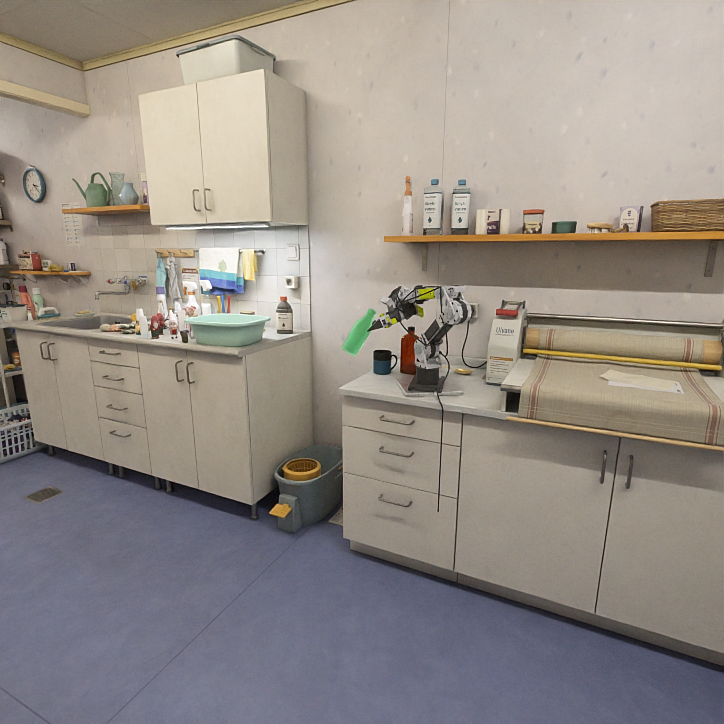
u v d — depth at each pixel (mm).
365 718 1347
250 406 2162
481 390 1814
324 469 2623
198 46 2139
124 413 2543
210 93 2150
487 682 1460
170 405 2361
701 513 1391
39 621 1698
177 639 1620
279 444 2411
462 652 1570
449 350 2243
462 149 2023
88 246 3255
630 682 1461
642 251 1809
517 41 1846
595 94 1769
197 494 2590
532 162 1913
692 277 1756
